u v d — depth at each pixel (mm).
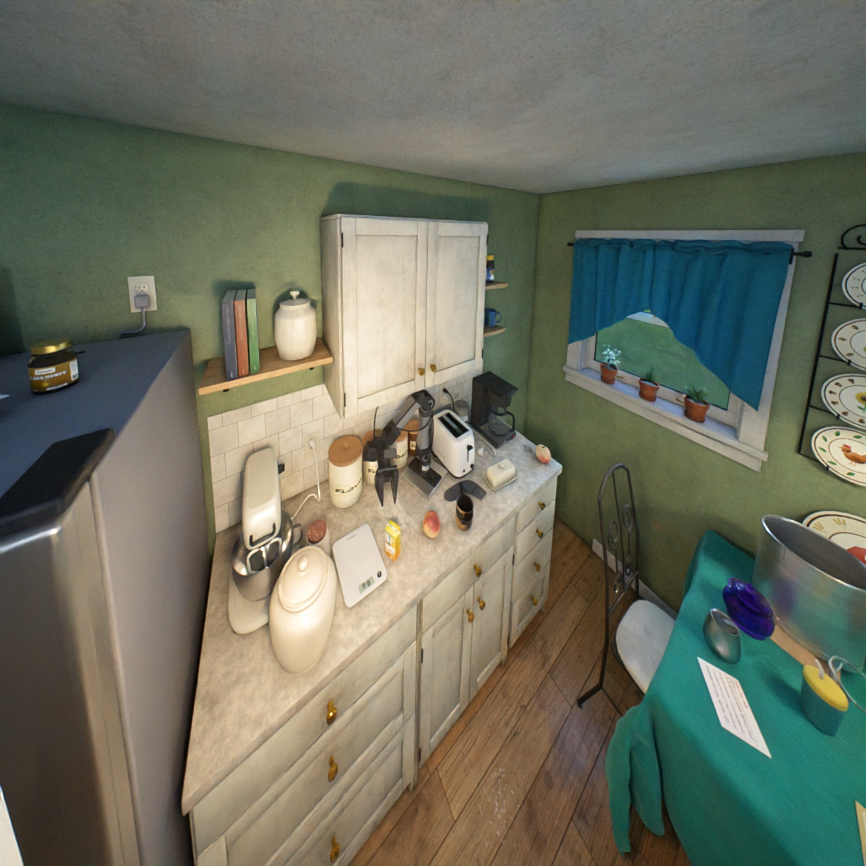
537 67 545
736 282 1283
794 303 1172
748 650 950
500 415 1653
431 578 996
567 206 2003
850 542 1070
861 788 714
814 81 578
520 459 1533
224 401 1106
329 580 837
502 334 2098
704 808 761
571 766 1152
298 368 1028
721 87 607
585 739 1214
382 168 1394
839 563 1007
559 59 520
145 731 514
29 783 338
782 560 997
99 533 415
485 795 1089
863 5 390
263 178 1104
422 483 1360
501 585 1301
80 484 371
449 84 612
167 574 660
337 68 560
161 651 603
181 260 986
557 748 1192
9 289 780
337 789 855
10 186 763
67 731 353
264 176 1105
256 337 954
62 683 345
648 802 847
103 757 390
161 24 448
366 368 1098
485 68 551
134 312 931
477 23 435
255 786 702
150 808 518
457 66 546
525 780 1121
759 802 689
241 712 712
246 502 889
